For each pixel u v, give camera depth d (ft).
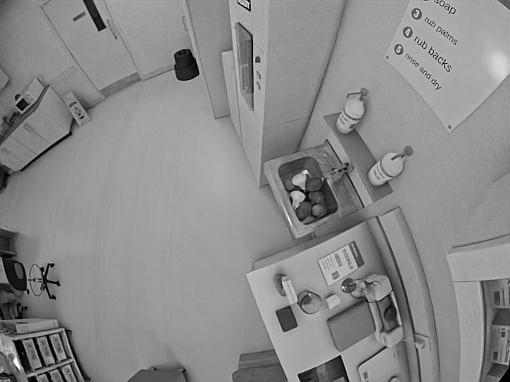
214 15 3.372
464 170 0.862
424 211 1.405
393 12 0.878
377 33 1.187
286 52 1.838
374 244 2.317
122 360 3.567
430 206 1.315
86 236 5.306
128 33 5.763
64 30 3.797
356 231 2.414
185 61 7.320
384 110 1.600
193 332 4.202
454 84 0.716
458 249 0.419
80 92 6.959
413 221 1.586
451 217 1.060
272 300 2.121
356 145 2.091
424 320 1.219
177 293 4.673
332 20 1.489
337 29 1.614
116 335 3.957
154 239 5.309
